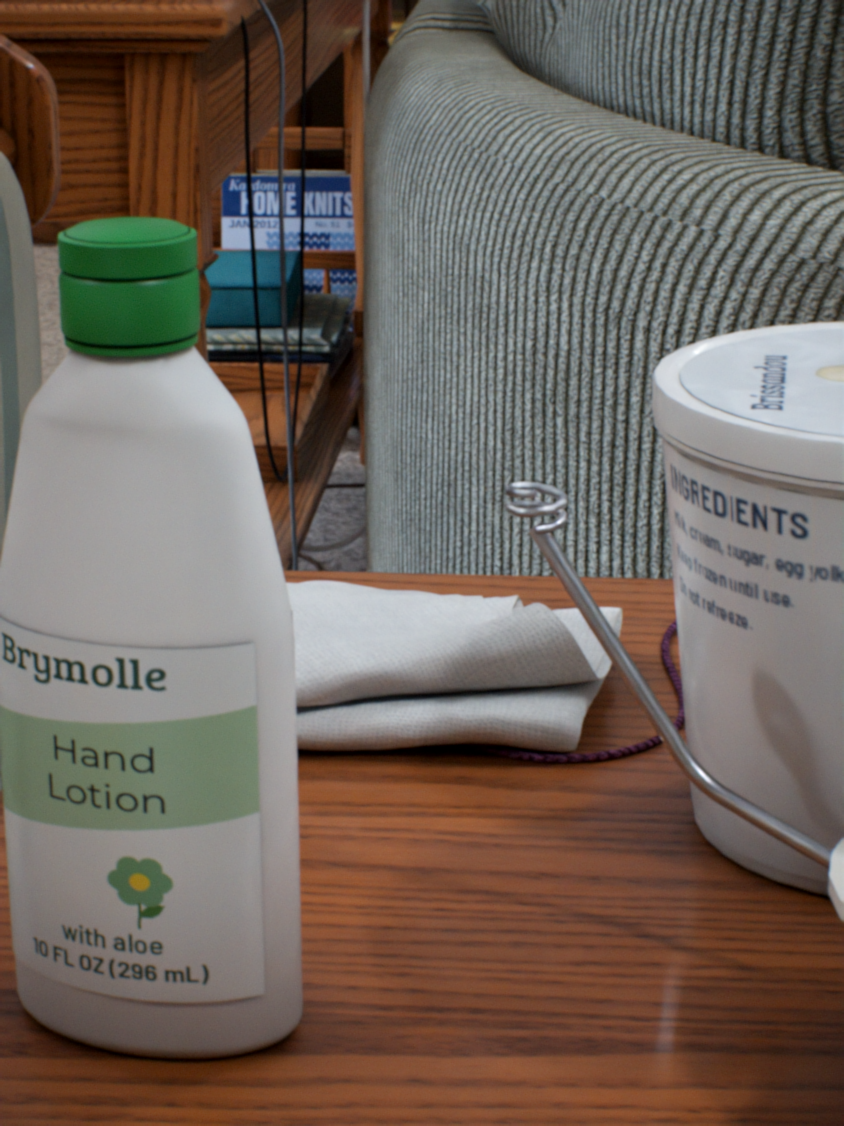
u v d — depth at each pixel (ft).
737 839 2.136
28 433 1.756
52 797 1.797
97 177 5.531
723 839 2.157
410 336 4.857
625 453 3.914
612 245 3.916
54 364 12.153
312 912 2.072
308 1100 1.785
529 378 4.202
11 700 1.803
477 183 4.418
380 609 2.595
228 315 9.418
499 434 4.354
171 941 1.800
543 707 2.384
